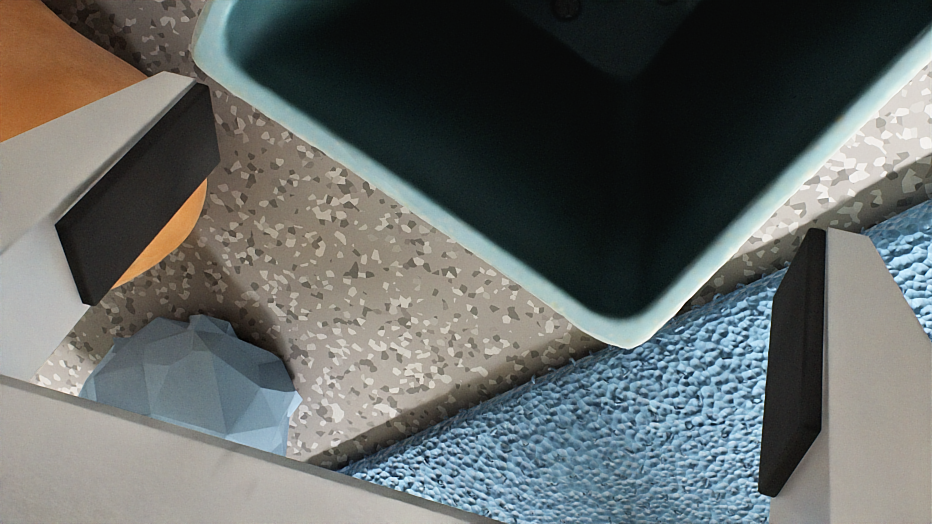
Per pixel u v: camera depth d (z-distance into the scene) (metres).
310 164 0.244
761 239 0.225
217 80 0.141
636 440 0.247
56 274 0.103
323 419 0.280
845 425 0.086
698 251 0.139
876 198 0.215
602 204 0.181
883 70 0.121
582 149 0.193
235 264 0.263
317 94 0.148
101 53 0.212
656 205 0.174
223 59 0.139
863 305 0.099
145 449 0.052
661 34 0.206
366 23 0.181
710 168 0.160
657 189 0.179
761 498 0.247
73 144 0.108
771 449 0.096
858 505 0.079
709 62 0.190
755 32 0.180
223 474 0.051
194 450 0.052
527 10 0.209
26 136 0.108
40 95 0.193
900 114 0.206
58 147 0.107
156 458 0.052
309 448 0.287
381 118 0.154
